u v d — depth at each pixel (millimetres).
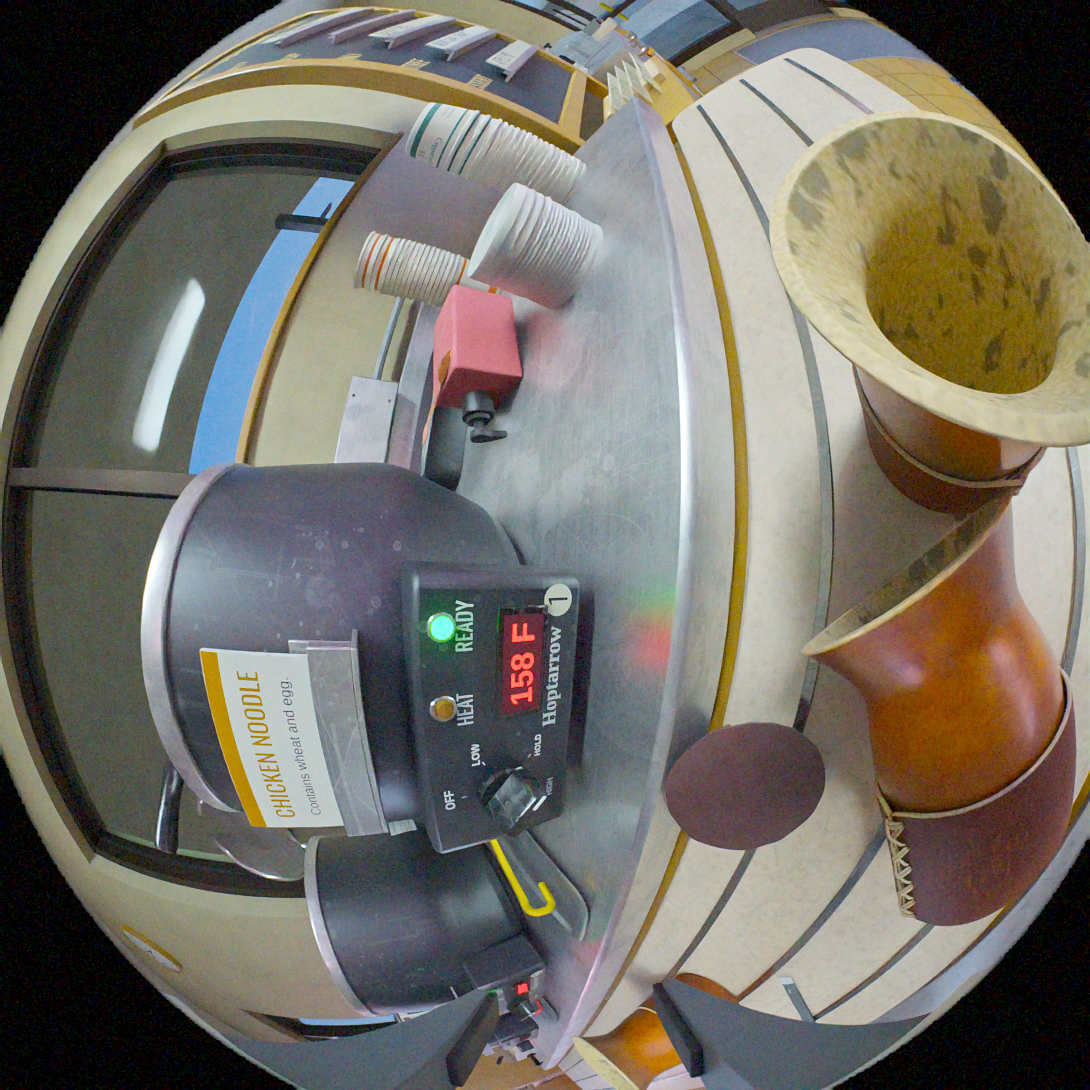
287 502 150
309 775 96
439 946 165
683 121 174
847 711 114
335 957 101
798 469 152
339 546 151
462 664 141
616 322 196
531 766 162
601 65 278
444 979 133
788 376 153
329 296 456
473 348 281
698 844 167
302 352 446
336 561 146
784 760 120
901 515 103
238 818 257
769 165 120
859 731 106
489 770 147
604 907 154
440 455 435
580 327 233
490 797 139
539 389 281
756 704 161
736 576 224
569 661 176
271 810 80
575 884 186
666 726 148
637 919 161
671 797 146
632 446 182
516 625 154
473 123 162
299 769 94
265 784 82
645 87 235
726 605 173
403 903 199
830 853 92
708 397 161
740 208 156
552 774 171
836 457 133
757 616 170
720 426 167
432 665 133
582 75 290
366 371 532
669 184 162
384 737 134
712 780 137
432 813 127
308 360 457
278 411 435
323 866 206
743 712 167
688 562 150
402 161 459
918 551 94
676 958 135
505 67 174
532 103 244
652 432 169
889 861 60
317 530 149
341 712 107
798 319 139
